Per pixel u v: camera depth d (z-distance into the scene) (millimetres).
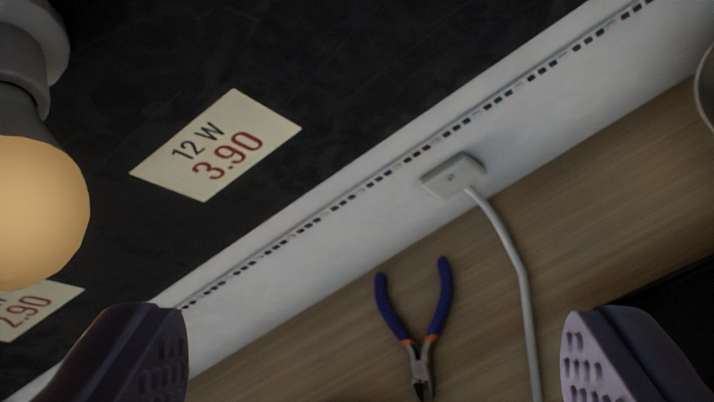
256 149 421
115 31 317
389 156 482
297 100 396
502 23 397
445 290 572
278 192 469
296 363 646
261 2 329
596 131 546
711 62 455
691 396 77
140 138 382
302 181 467
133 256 478
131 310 97
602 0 414
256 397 660
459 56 409
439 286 587
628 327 92
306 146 436
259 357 672
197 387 705
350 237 564
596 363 89
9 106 260
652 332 91
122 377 82
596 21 429
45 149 247
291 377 645
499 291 557
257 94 382
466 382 551
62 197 244
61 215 243
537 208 558
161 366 94
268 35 348
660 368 83
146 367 88
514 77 451
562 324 522
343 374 615
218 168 425
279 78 377
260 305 617
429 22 377
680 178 505
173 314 100
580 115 517
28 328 514
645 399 77
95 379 81
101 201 417
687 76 519
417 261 605
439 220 589
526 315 531
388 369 592
